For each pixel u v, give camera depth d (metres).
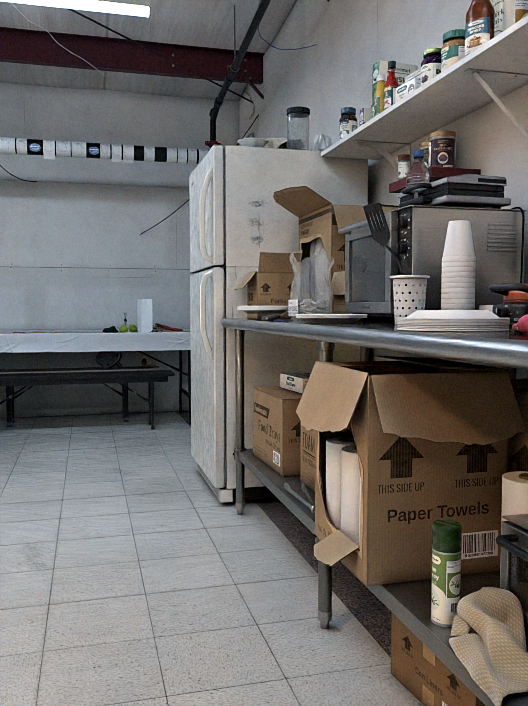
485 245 2.046
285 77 4.811
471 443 1.519
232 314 3.174
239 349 3.044
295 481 2.520
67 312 5.916
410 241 1.995
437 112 2.502
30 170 5.839
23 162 5.821
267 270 2.947
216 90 5.995
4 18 4.699
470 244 1.837
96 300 5.973
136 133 6.049
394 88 2.584
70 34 4.967
